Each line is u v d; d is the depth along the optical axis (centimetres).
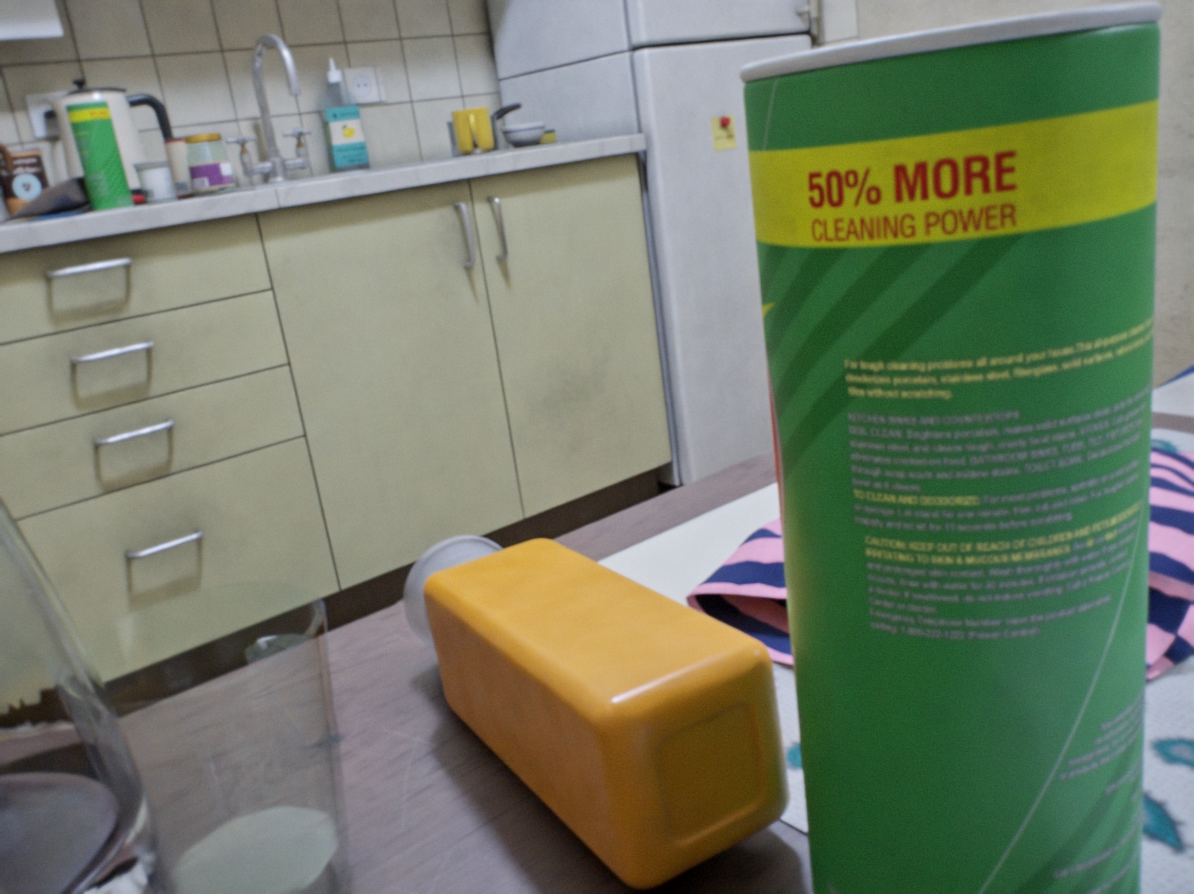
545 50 251.6
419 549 213.2
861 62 14.9
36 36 207.4
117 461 174.6
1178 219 201.1
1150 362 16.9
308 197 185.2
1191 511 34.4
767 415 265.7
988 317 15.3
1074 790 17.8
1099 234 15.2
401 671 36.3
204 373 181.2
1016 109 14.4
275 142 229.2
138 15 218.2
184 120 226.8
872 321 16.0
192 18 224.7
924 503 16.5
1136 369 16.3
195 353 179.8
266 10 233.9
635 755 22.1
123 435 171.3
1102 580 16.9
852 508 17.3
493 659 27.3
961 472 16.1
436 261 205.7
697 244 242.1
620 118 236.9
